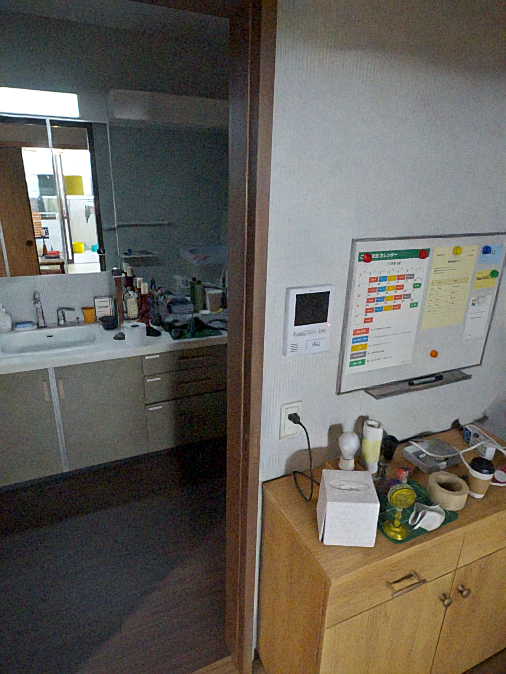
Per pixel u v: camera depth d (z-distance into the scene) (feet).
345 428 4.600
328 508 3.480
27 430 7.521
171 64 8.156
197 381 8.511
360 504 3.446
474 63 3.744
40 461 7.806
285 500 4.090
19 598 5.959
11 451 7.529
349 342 4.164
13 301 8.389
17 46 7.157
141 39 7.830
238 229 3.479
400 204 3.919
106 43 7.637
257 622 5.009
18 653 5.292
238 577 4.665
